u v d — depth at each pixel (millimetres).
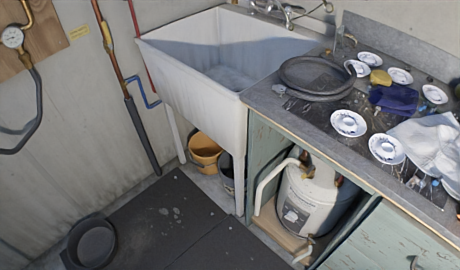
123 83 1053
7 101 750
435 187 435
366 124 562
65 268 1166
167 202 1440
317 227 1044
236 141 861
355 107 604
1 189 876
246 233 1300
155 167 1505
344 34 820
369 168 483
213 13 1192
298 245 1145
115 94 1106
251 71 1261
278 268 1165
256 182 1029
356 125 546
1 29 608
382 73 668
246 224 1319
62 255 1211
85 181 1227
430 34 651
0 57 649
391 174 465
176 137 1435
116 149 1281
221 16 1202
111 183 1377
